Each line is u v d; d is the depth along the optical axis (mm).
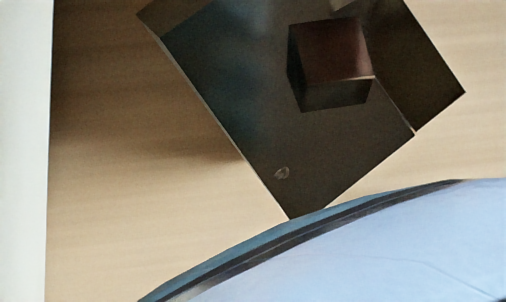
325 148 217
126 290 262
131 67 252
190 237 262
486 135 270
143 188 258
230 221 263
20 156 184
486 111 269
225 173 261
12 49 180
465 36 264
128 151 256
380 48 216
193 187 260
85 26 248
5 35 179
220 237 264
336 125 217
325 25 211
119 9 249
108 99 252
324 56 208
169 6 229
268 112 214
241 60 211
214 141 259
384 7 215
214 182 261
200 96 214
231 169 261
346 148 218
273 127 214
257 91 213
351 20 212
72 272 259
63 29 247
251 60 211
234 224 264
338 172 218
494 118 270
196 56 209
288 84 213
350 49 209
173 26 208
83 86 251
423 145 268
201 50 209
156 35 212
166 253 262
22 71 181
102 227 258
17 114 182
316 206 219
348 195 267
